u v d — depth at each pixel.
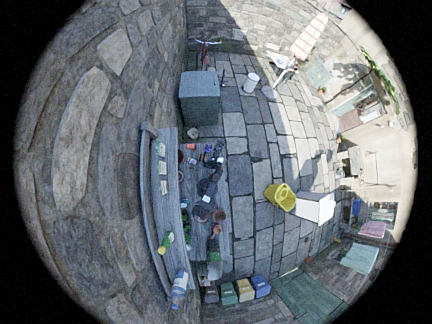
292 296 0.823
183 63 1.892
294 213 1.658
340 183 2.164
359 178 1.464
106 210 0.262
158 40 0.589
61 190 0.104
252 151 2.081
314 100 2.664
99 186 0.256
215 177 0.721
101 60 0.186
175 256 0.561
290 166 2.104
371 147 1.233
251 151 2.079
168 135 0.711
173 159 0.686
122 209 0.355
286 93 2.512
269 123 2.240
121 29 0.187
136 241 0.378
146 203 0.502
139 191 0.523
